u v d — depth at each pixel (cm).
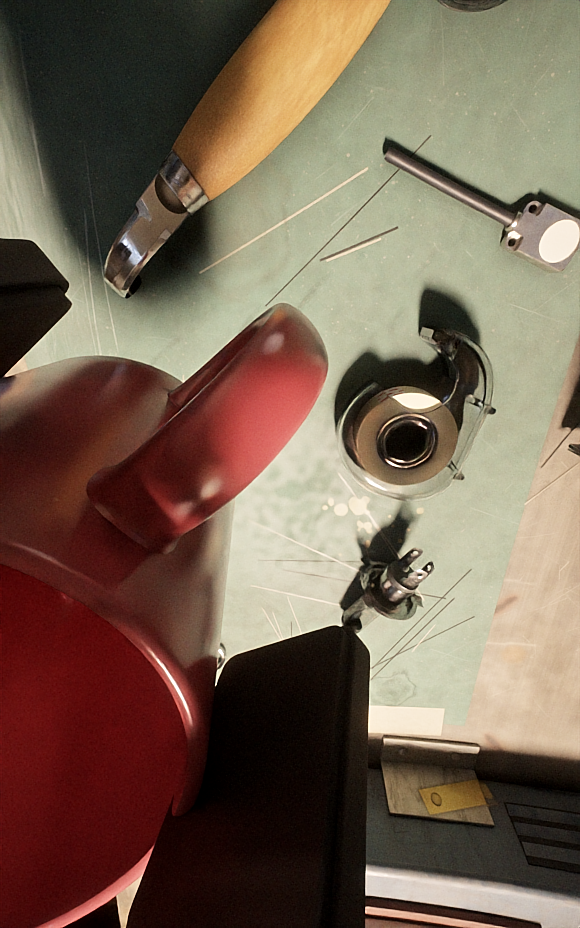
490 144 19.3
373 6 16.4
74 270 22.1
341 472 26.1
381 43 18.2
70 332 23.4
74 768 9.0
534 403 23.8
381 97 18.8
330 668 6.7
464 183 19.9
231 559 29.2
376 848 31.5
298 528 27.9
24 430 6.3
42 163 20.4
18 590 12.7
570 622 30.0
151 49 18.6
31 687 10.7
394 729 35.4
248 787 5.9
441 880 30.5
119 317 22.9
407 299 21.9
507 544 27.7
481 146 19.3
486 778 37.2
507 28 18.0
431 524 27.4
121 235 19.0
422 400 21.6
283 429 5.8
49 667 11.3
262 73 16.3
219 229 21.0
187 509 5.7
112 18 18.4
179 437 5.3
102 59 18.8
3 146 20.2
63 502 5.3
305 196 20.3
